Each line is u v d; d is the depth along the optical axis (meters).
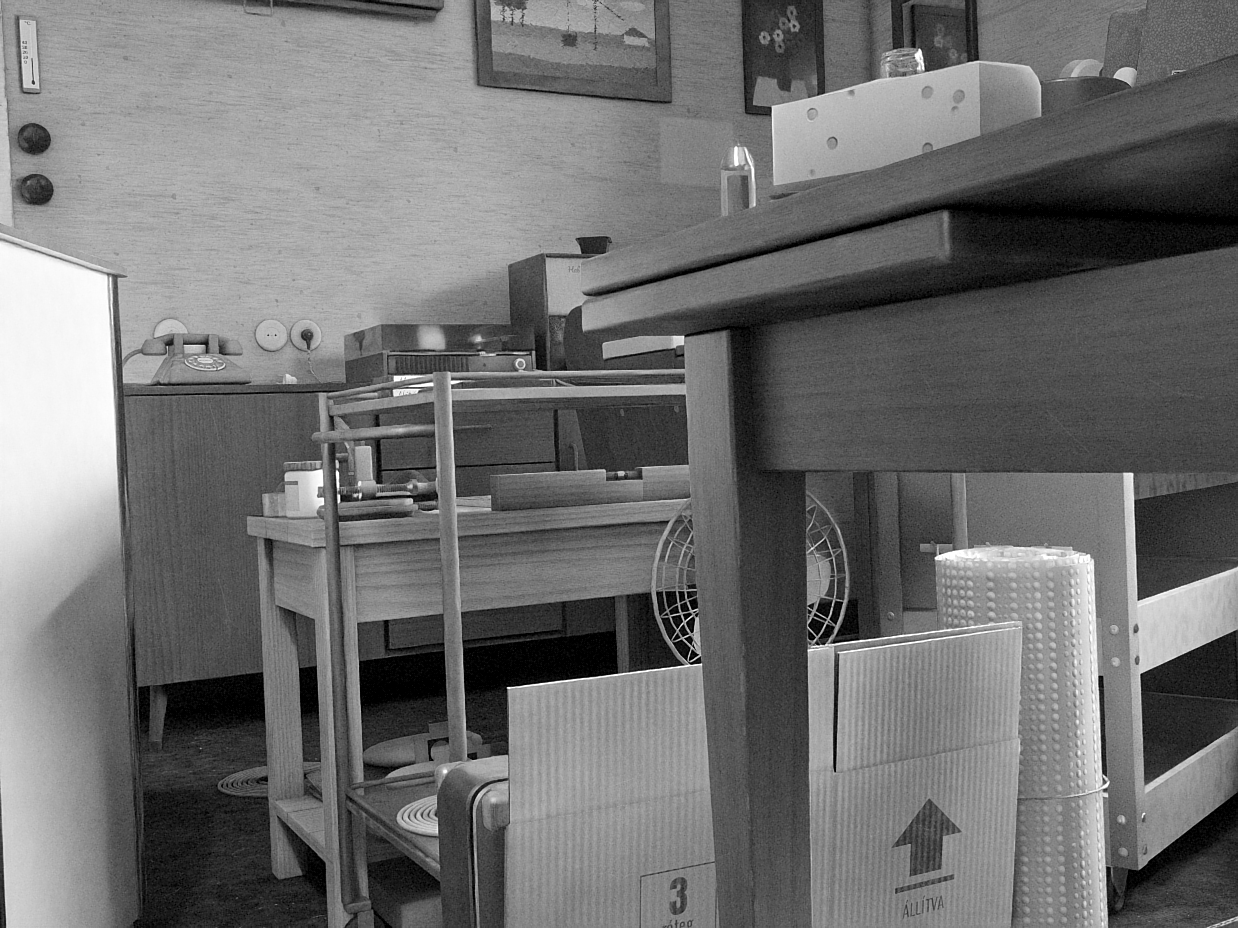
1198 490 2.295
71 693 1.460
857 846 1.265
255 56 3.492
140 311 3.360
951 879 1.327
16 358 1.359
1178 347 0.537
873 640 1.257
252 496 3.017
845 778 1.248
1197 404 0.530
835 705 1.246
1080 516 1.728
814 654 1.219
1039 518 1.763
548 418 3.354
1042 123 0.510
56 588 1.431
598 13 3.946
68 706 1.450
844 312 0.727
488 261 3.790
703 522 0.837
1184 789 1.850
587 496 1.924
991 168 0.535
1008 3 3.862
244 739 3.044
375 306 3.638
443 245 3.729
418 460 3.197
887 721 1.263
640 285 0.816
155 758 2.893
